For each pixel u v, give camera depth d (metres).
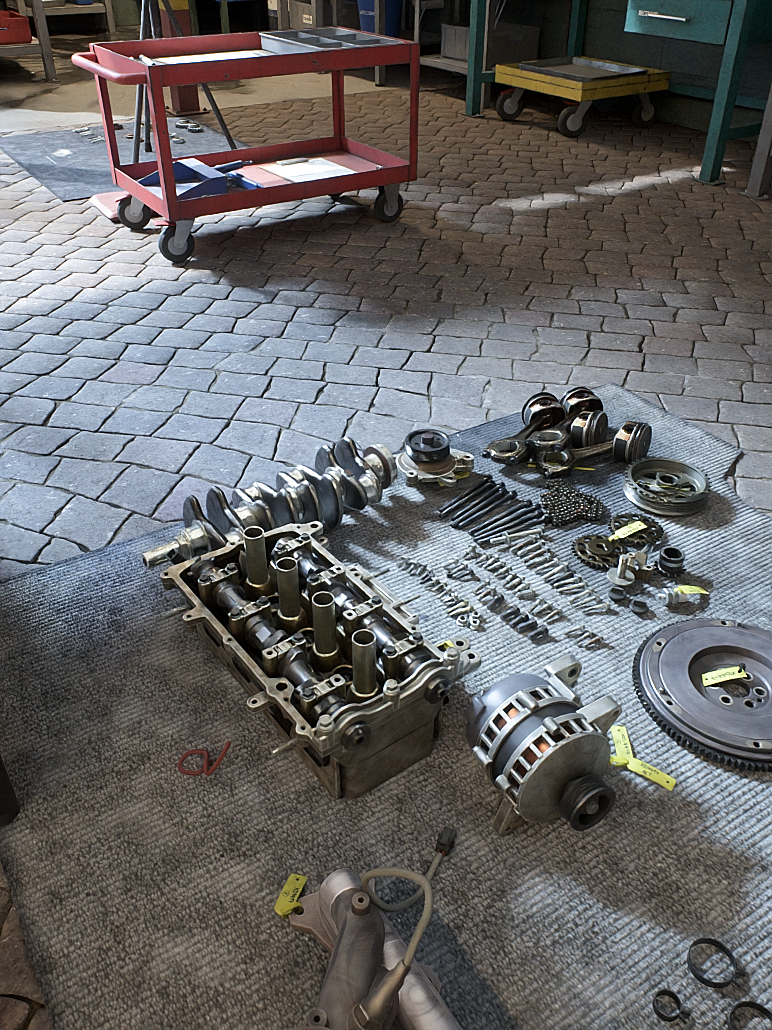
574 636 1.207
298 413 1.745
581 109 3.663
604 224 2.750
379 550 1.366
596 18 4.134
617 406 1.753
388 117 4.101
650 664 1.126
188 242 2.436
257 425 1.703
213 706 1.103
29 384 1.847
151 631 1.215
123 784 1.007
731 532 1.405
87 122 3.982
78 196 2.981
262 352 1.977
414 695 0.960
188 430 1.686
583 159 3.435
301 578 1.161
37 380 1.861
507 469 1.560
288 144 2.884
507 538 1.368
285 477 1.381
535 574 1.319
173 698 1.113
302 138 3.730
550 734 0.909
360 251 2.541
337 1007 0.701
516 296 2.256
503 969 0.833
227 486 1.531
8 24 5.018
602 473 1.551
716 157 3.080
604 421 1.598
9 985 0.828
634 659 1.154
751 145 3.618
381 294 2.266
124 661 1.167
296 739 0.968
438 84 4.816
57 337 2.043
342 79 2.856
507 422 1.702
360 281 2.346
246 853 0.933
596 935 0.861
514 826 0.947
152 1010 0.802
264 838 0.948
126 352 1.975
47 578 1.311
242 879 0.908
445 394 1.811
